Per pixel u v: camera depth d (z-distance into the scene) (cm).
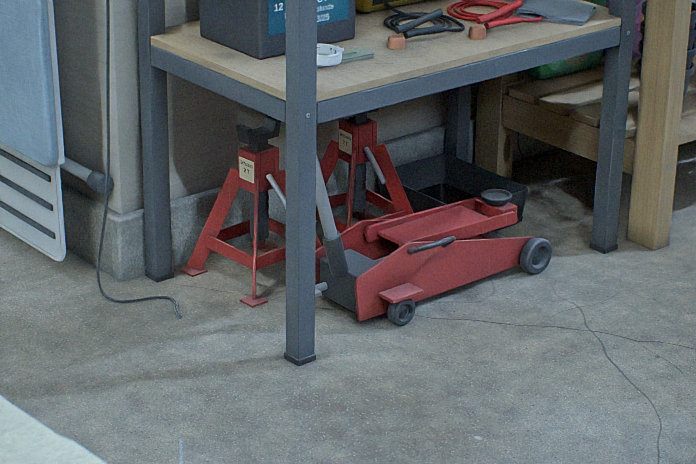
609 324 295.7
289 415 264.9
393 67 277.0
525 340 289.7
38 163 304.1
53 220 305.4
